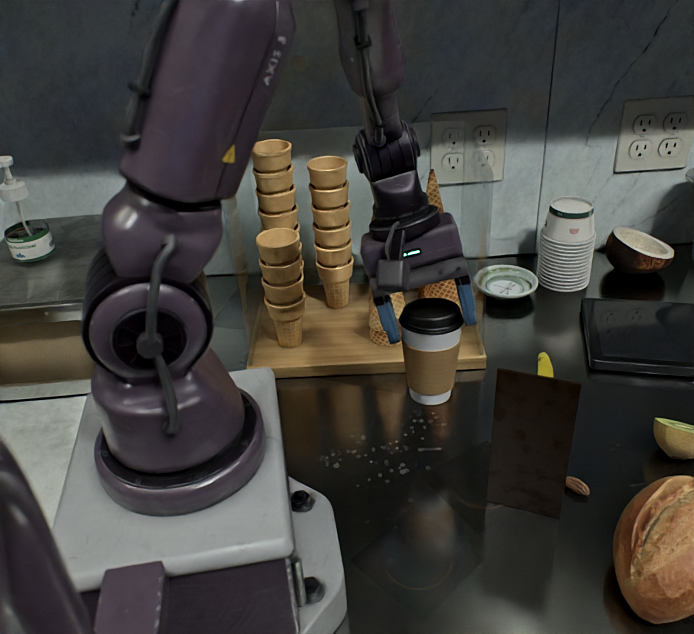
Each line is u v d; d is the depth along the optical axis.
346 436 0.801
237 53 0.374
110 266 0.438
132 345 0.429
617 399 0.828
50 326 0.863
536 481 0.667
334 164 0.924
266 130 1.023
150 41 0.375
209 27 0.366
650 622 0.584
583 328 0.958
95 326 0.424
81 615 0.305
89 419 0.583
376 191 0.633
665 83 1.006
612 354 0.875
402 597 0.618
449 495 0.716
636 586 0.573
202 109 0.380
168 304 0.426
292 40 0.405
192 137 0.385
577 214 0.982
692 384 0.843
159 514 0.486
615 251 1.049
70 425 0.847
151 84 0.387
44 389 0.880
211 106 0.381
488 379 0.875
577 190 1.093
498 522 0.683
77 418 0.857
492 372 0.887
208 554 0.460
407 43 0.964
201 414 0.468
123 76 0.975
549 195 1.096
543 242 1.033
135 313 0.419
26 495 0.258
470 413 0.822
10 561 0.266
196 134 0.385
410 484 0.732
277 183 0.884
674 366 0.848
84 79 0.975
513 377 0.613
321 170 0.879
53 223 1.021
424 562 0.648
